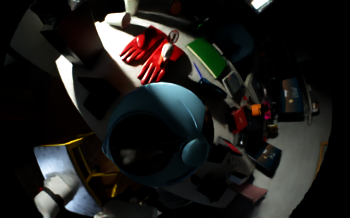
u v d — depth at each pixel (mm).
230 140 413
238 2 1236
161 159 165
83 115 267
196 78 399
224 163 389
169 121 187
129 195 151
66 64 257
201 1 745
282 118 507
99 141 864
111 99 284
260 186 303
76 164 239
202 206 529
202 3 766
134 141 155
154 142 153
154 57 338
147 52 359
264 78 661
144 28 371
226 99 433
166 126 179
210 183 317
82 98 272
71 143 263
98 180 759
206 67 420
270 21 901
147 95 190
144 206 102
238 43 423
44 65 324
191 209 560
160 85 203
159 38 367
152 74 335
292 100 340
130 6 292
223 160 389
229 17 347
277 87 585
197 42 414
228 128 416
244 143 404
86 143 811
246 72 1000
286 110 375
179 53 372
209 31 534
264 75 675
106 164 839
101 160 831
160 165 165
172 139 157
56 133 676
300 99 247
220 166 381
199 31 456
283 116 503
